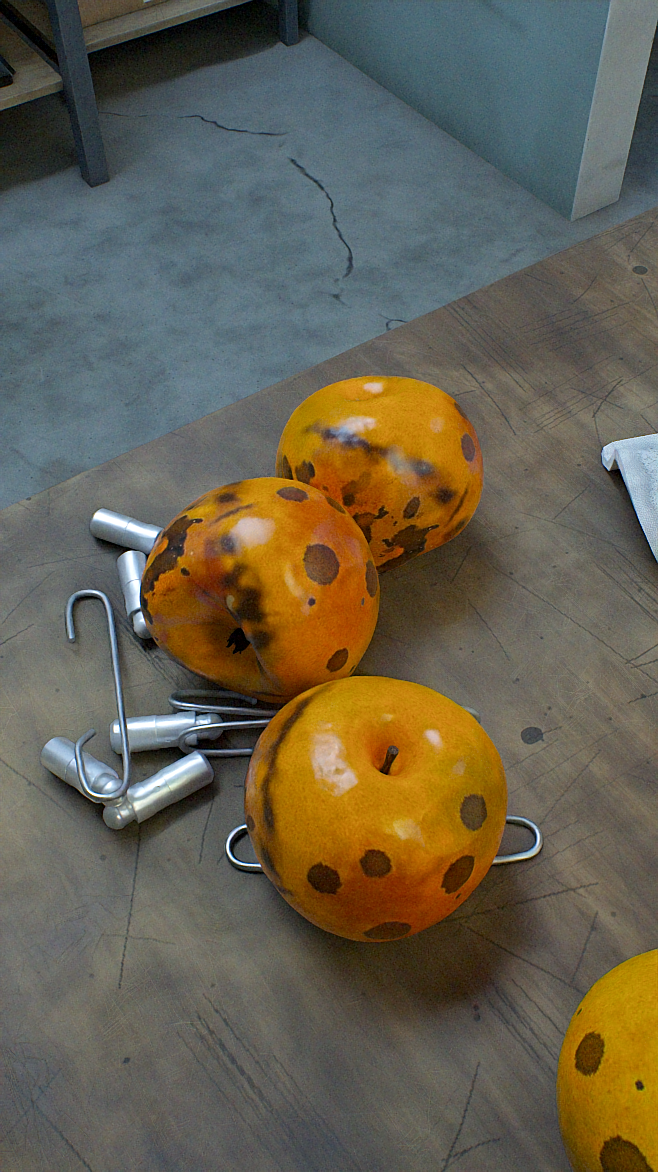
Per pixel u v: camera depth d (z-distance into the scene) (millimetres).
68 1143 314
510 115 2104
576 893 357
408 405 395
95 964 344
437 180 2183
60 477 1707
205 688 405
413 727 327
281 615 345
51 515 456
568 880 360
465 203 2136
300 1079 324
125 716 382
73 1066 326
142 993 339
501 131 2145
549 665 410
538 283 546
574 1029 281
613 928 350
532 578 435
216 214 2119
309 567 348
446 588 432
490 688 404
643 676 407
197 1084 323
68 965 344
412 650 414
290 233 2081
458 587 432
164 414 1790
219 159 2231
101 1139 314
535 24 1949
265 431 485
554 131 2026
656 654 413
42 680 407
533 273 550
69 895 358
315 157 2234
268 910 354
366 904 310
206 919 352
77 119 2068
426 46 2217
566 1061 278
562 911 353
